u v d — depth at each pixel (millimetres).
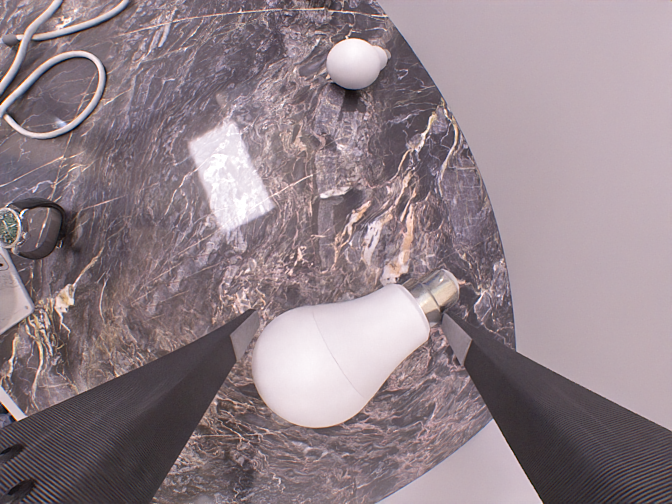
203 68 174
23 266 132
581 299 174
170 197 180
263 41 186
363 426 247
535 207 201
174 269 186
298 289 217
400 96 230
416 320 81
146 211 174
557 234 184
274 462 221
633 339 123
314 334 77
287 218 210
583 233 152
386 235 234
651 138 77
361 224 227
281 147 204
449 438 298
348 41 156
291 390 65
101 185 157
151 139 168
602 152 109
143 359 178
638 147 85
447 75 214
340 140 217
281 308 214
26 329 134
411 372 256
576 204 149
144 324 178
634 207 101
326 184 217
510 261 277
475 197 263
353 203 224
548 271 212
